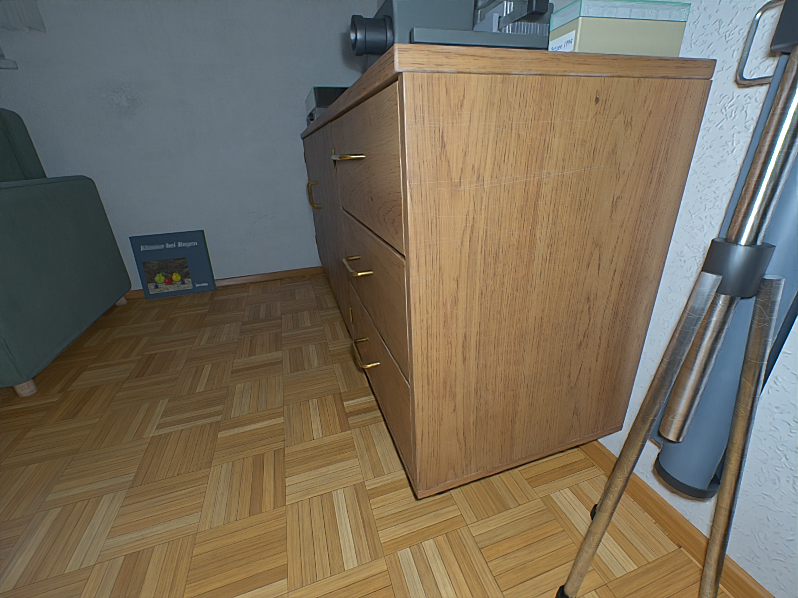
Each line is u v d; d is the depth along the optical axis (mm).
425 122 372
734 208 400
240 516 686
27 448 872
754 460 497
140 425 933
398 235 450
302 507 698
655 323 605
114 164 1600
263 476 769
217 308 1642
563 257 498
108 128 1549
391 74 362
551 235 477
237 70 1620
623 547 606
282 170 1826
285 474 772
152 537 654
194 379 1119
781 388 456
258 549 627
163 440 880
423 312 456
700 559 577
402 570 588
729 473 407
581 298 538
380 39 508
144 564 611
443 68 359
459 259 445
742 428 387
